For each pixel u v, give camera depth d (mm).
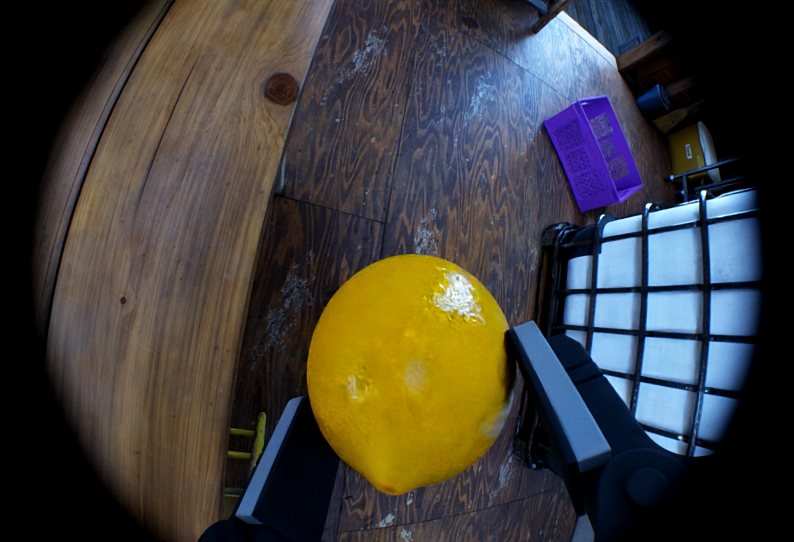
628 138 1989
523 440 1285
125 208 201
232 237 235
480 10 1458
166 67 218
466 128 1302
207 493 204
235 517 52
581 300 1150
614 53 2157
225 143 237
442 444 51
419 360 54
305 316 961
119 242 198
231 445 827
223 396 220
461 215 1242
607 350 988
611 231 1087
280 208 958
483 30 1441
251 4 252
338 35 1093
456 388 53
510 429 1257
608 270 1061
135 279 201
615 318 989
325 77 1056
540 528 1306
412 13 1257
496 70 1435
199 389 213
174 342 210
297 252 968
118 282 196
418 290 64
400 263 76
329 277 1003
